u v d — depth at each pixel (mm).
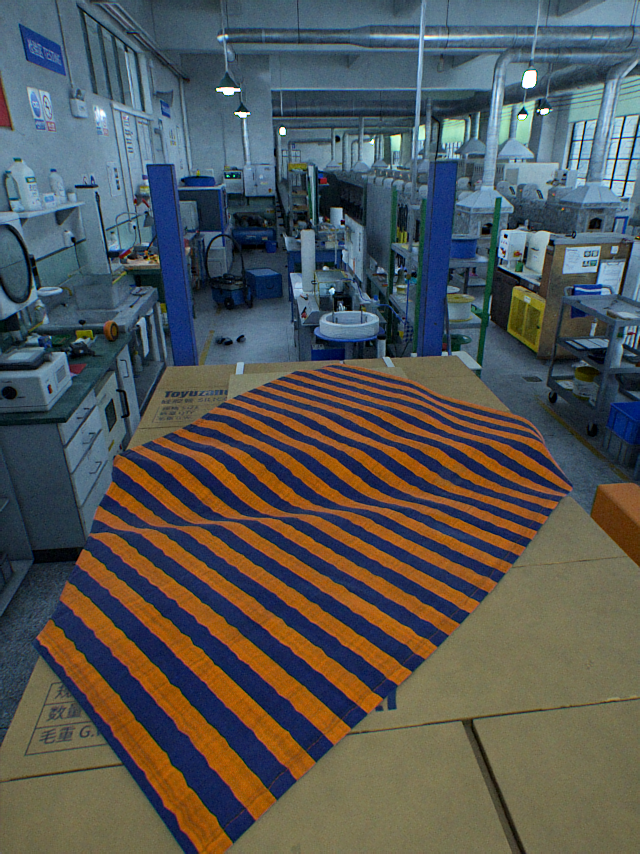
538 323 5162
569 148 13914
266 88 11099
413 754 302
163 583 423
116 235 5714
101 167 5335
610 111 7122
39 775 295
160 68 8640
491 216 7387
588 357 3929
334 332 3365
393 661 355
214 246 9093
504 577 427
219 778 290
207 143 11413
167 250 834
